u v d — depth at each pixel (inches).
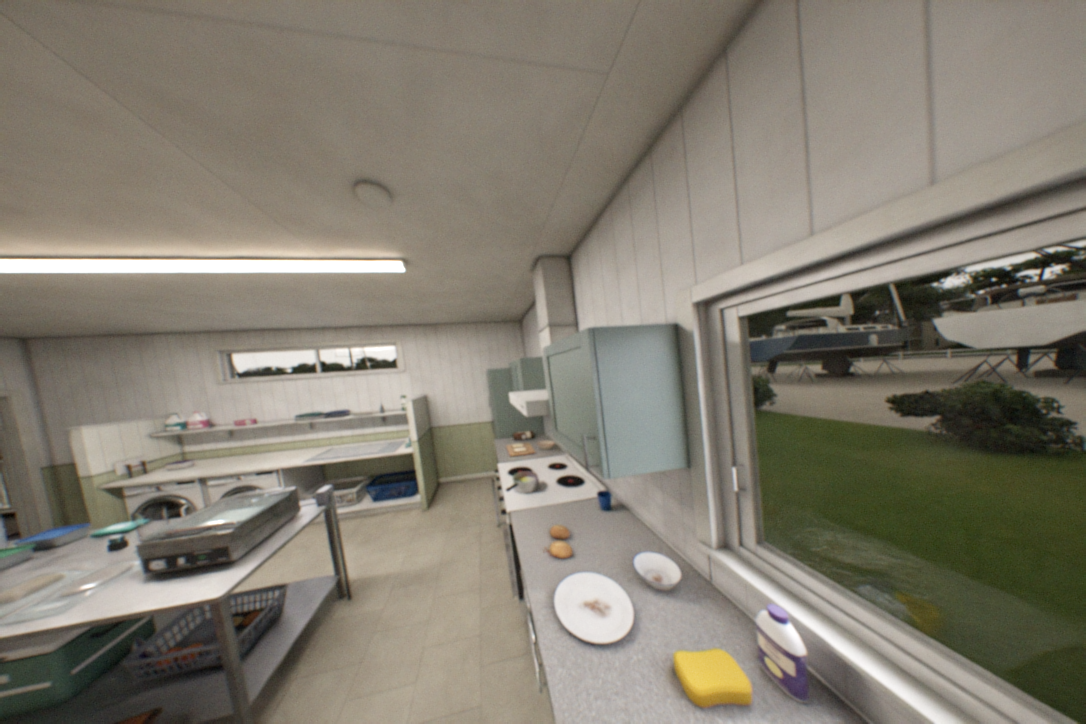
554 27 21.47
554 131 30.80
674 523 38.88
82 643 44.14
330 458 102.64
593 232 51.72
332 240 50.50
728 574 30.62
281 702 45.27
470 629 55.97
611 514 50.07
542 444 98.36
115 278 59.81
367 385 127.86
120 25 19.61
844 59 16.89
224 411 117.81
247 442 119.79
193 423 108.90
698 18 21.54
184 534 41.98
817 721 20.03
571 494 59.10
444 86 25.24
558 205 44.66
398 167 34.39
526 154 33.76
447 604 62.56
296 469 108.40
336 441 126.28
